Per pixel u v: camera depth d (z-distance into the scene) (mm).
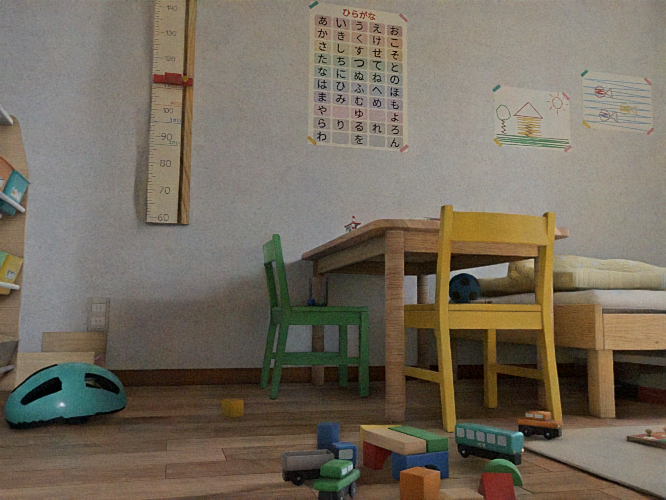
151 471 1007
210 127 2390
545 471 1026
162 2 2375
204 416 1563
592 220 2808
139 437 1288
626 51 2966
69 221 2217
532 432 1292
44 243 2187
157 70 2341
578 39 2899
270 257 1993
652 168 2930
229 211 2374
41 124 2228
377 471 1018
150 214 2275
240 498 862
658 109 2979
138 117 2322
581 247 2777
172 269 2294
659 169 2940
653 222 2897
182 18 2389
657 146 2952
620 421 1532
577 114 2851
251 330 2346
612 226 2833
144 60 2352
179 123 2341
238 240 2371
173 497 865
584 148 2840
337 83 2551
